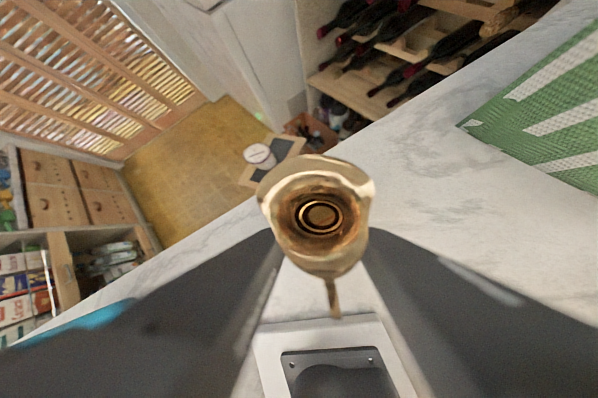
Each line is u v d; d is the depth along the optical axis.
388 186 0.155
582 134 0.097
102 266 1.001
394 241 0.067
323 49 0.651
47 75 0.939
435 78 0.506
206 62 1.051
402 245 0.063
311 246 0.079
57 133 1.198
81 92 1.070
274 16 0.570
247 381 0.146
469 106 0.153
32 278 0.703
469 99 0.155
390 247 0.062
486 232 0.129
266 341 0.138
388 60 0.639
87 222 1.032
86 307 0.213
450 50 0.398
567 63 0.082
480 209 0.133
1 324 0.584
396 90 0.602
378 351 0.115
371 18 0.474
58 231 0.879
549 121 0.102
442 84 0.164
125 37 0.964
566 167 0.115
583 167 0.109
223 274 0.052
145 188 1.495
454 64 0.424
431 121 0.159
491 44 0.357
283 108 0.998
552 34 0.150
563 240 0.117
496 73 0.154
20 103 0.981
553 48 0.147
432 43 0.558
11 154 1.009
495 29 0.274
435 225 0.138
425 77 0.506
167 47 1.048
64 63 0.934
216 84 1.403
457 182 0.141
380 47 0.525
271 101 0.901
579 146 0.103
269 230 0.091
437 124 0.157
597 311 0.105
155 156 1.563
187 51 1.115
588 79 0.080
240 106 1.435
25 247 0.769
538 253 0.118
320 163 0.077
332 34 0.615
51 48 0.868
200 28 0.630
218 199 1.263
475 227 0.131
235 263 0.058
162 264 0.199
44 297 0.695
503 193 0.132
